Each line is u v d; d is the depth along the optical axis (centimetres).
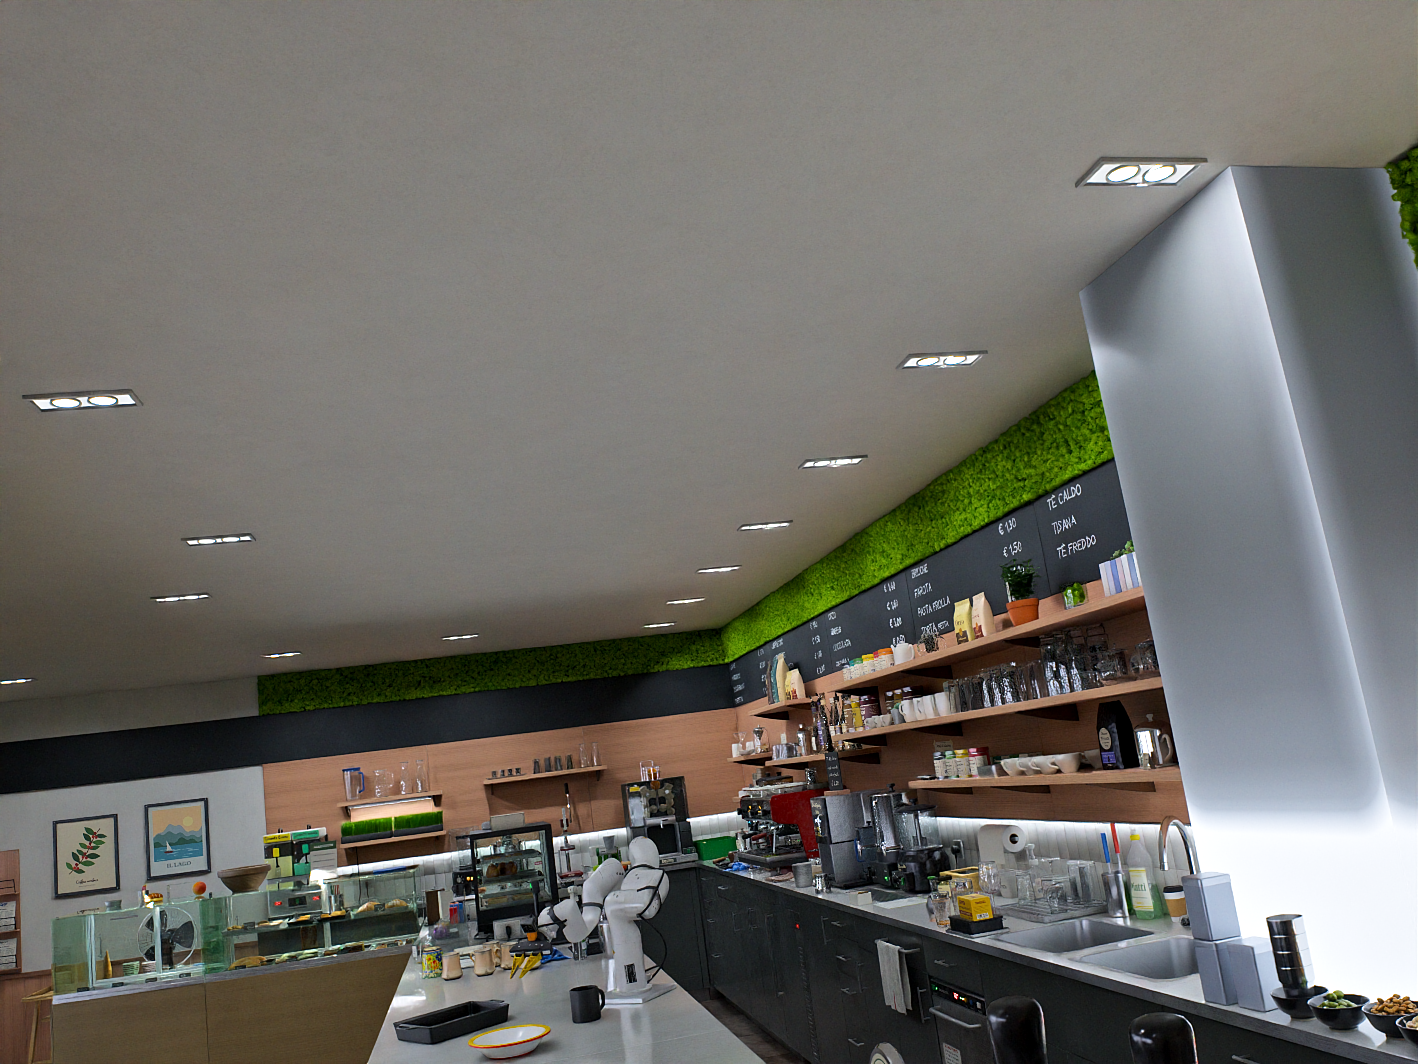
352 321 257.4
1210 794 262.4
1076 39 186.3
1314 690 226.9
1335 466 225.3
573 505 455.8
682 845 835.2
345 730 847.0
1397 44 198.8
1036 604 404.3
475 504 433.5
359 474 374.8
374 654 809.3
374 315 256.0
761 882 631.3
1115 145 223.6
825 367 332.5
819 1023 548.8
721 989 775.9
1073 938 370.5
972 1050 374.2
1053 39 185.6
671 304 272.7
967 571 478.4
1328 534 221.1
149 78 164.2
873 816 530.0
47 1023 760.8
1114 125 215.8
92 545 416.4
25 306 227.5
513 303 260.0
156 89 167.0
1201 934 248.5
